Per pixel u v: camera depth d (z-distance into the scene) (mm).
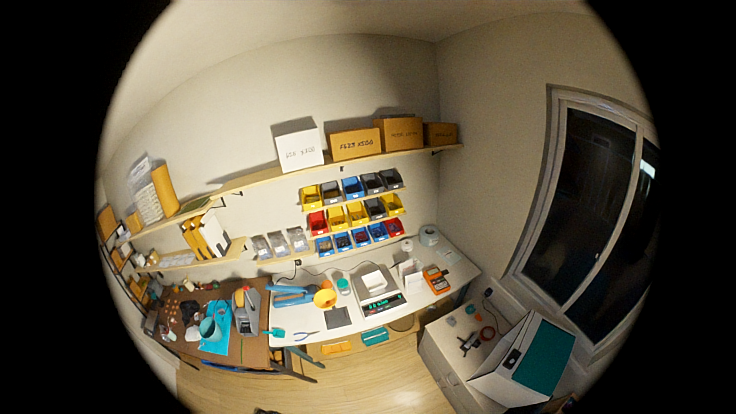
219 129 680
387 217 1106
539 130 514
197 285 880
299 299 908
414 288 1008
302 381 913
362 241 1162
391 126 829
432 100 1074
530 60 401
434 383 892
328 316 855
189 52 238
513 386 245
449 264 1136
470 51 679
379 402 775
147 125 334
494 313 872
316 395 797
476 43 614
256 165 857
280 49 636
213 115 629
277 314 836
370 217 1094
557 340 302
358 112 955
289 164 728
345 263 1262
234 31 328
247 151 805
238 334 631
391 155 857
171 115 457
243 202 899
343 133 761
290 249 1074
